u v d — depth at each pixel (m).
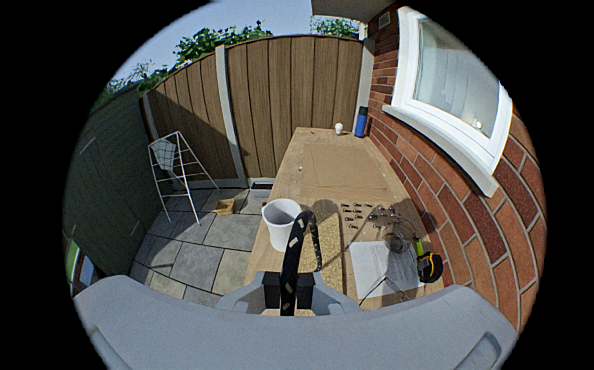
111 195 0.687
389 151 0.775
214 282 1.145
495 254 0.146
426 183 0.477
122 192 0.877
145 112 0.786
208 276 1.173
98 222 0.493
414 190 0.566
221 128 1.276
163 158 1.027
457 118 0.251
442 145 0.311
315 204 0.528
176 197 1.872
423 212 0.504
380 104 0.775
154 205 1.538
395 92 0.562
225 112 1.113
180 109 0.981
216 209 1.583
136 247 1.189
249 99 1.053
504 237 0.120
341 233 0.454
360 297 0.334
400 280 0.355
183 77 0.654
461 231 0.292
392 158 0.754
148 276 1.050
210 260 1.275
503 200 0.121
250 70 0.805
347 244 0.430
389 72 0.513
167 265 1.180
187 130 1.228
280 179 0.619
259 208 1.703
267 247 0.419
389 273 0.370
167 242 1.357
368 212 0.512
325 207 0.521
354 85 0.896
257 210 1.683
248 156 1.582
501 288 0.097
